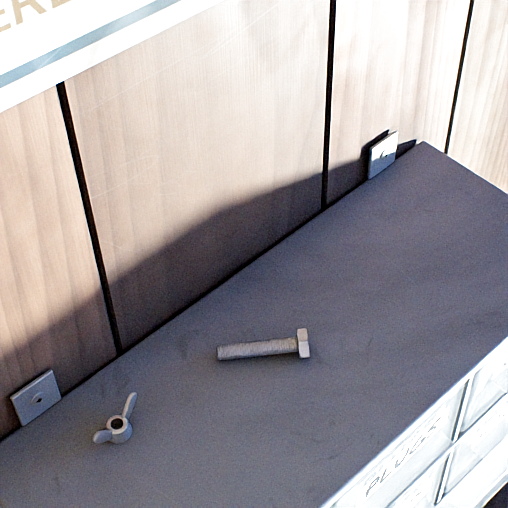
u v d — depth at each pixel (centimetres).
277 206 61.8
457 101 71.8
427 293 60.5
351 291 60.7
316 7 52.9
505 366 60.9
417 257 62.6
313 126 59.5
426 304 59.9
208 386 56.0
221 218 57.9
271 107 55.2
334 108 60.1
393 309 59.7
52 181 45.6
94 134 46.0
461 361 56.9
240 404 55.1
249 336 58.4
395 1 58.2
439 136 73.0
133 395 53.4
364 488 53.7
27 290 48.7
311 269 62.0
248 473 52.1
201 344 58.1
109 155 47.6
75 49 41.7
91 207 48.8
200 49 48.0
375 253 62.9
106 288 53.8
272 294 60.7
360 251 63.0
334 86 58.7
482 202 65.9
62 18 40.3
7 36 38.8
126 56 44.6
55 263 49.1
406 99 66.1
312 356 57.3
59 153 44.9
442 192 66.6
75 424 54.4
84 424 54.4
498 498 174.6
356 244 63.4
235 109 52.9
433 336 58.2
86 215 49.7
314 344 57.9
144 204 51.8
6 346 50.0
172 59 47.0
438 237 63.7
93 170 47.4
